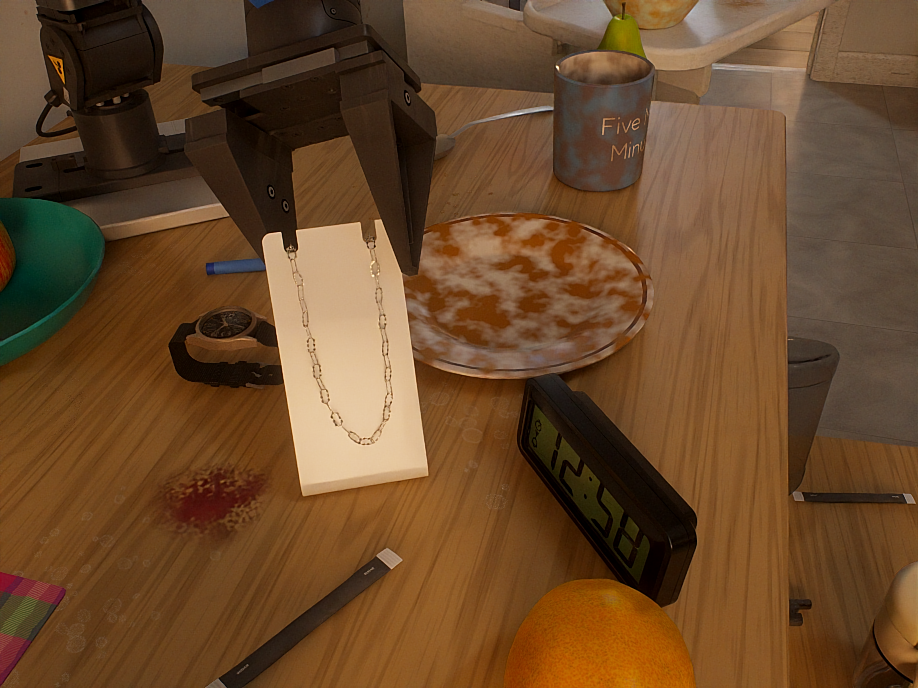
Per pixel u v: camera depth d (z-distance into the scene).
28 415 0.545
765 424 0.514
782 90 2.721
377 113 0.412
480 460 0.500
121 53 0.675
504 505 0.473
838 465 0.861
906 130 2.468
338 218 0.724
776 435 0.507
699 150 0.796
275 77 0.428
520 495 0.478
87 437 0.527
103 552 0.458
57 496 0.490
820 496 0.822
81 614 0.428
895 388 1.624
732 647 0.401
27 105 0.938
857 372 1.663
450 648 0.406
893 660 0.606
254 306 0.629
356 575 0.432
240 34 1.331
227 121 0.440
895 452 0.872
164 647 0.412
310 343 0.462
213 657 0.407
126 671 0.403
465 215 0.720
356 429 0.471
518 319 0.595
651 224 0.697
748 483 0.479
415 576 0.438
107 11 0.671
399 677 0.395
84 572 0.448
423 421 0.527
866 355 1.701
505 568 0.440
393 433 0.475
